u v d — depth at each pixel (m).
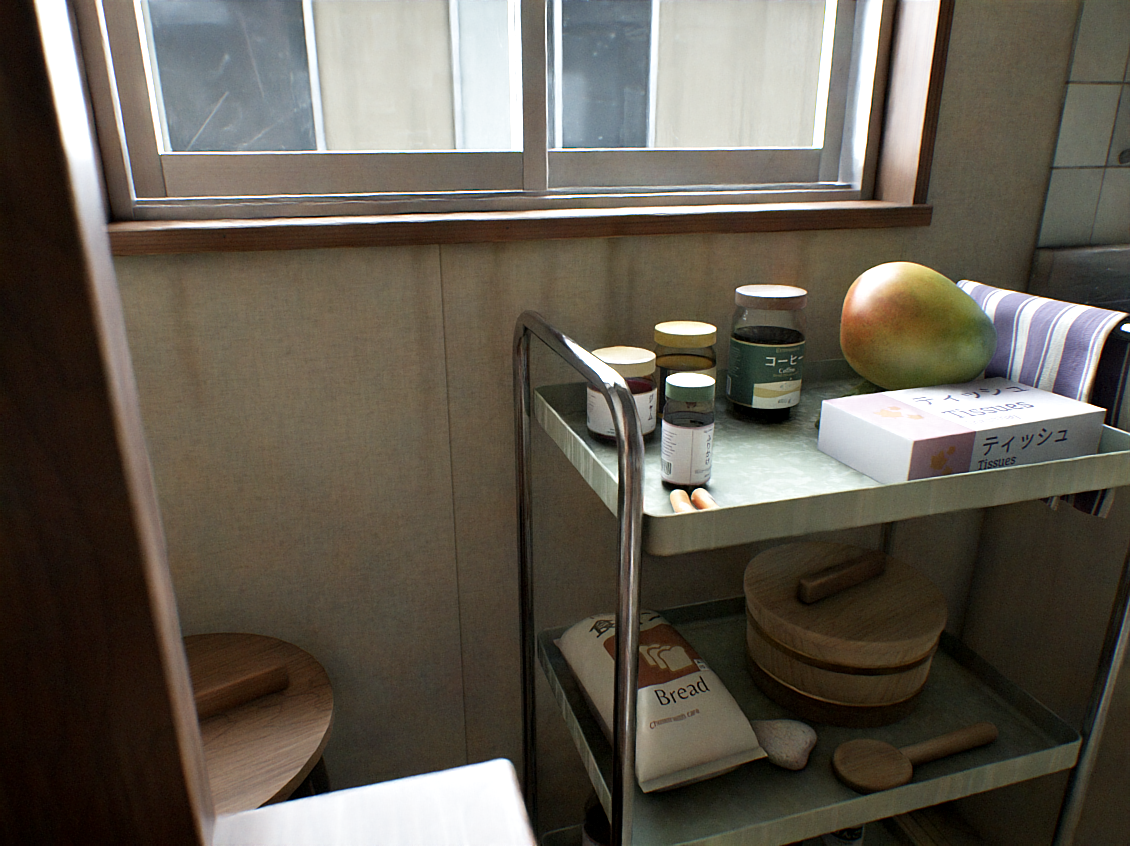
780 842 0.696
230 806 0.623
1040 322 0.773
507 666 1.025
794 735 0.773
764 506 0.575
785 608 0.846
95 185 0.203
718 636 0.995
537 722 1.067
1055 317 0.759
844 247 0.961
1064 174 1.003
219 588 0.890
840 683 0.815
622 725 0.603
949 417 0.691
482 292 0.862
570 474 0.961
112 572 0.217
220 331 0.804
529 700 0.967
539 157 0.912
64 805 0.235
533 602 0.928
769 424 0.825
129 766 0.237
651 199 0.951
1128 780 0.972
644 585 1.042
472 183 0.902
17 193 0.184
